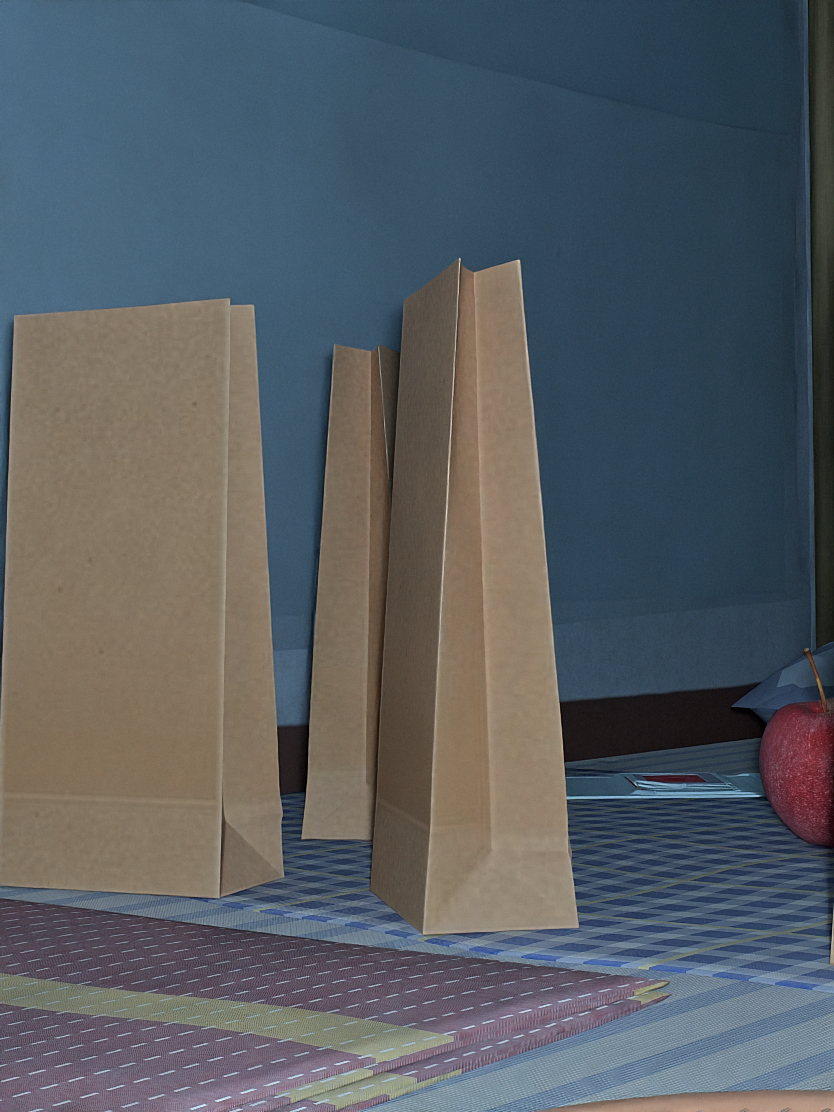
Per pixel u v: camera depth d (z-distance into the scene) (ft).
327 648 3.389
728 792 3.974
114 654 2.848
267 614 2.911
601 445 5.393
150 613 2.830
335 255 4.614
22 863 2.885
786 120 6.148
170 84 4.236
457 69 4.956
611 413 5.430
